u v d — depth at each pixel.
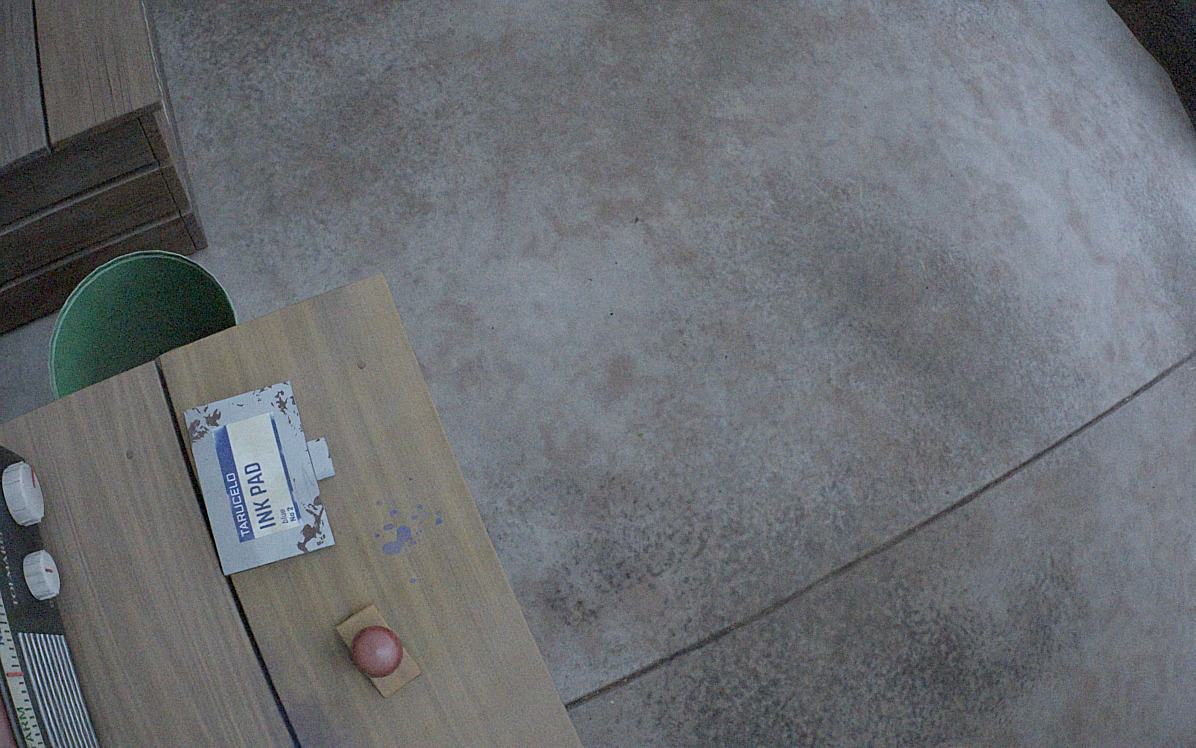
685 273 1.475
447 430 1.322
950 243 1.619
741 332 1.469
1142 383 1.653
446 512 0.543
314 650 0.503
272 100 1.397
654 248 1.475
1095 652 1.465
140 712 0.467
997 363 1.572
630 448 1.376
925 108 1.700
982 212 1.660
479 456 1.323
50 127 0.851
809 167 1.589
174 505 0.506
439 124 1.452
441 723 0.508
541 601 1.286
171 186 1.078
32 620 0.410
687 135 1.549
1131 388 1.641
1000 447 1.527
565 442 1.357
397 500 0.539
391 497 0.538
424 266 1.381
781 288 1.508
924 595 1.419
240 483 0.506
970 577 1.446
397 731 0.501
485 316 1.381
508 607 0.536
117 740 0.458
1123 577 1.521
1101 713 1.436
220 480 0.504
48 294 1.149
